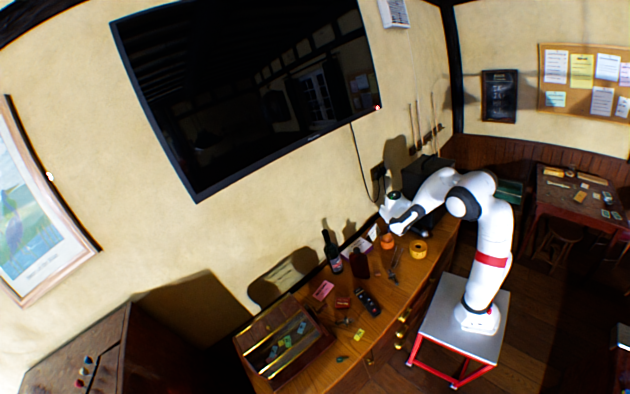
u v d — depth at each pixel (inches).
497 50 46.93
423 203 26.65
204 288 28.49
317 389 22.21
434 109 58.41
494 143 66.27
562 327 26.65
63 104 12.62
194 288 27.47
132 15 11.87
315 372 24.54
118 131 17.38
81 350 13.82
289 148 26.65
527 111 48.86
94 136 15.81
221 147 21.38
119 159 18.18
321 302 35.39
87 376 10.76
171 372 18.07
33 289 12.20
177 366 20.07
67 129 13.62
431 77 55.12
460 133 77.37
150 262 22.78
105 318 18.52
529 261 48.45
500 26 40.99
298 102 25.54
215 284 29.52
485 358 19.56
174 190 23.01
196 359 25.55
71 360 12.35
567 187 35.74
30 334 11.40
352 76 29.79
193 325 28.54
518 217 65.12
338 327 30.07
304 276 41.35
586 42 19.69
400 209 34.49
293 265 38.58
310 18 22.77
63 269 14.98
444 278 34.65
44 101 11.04
